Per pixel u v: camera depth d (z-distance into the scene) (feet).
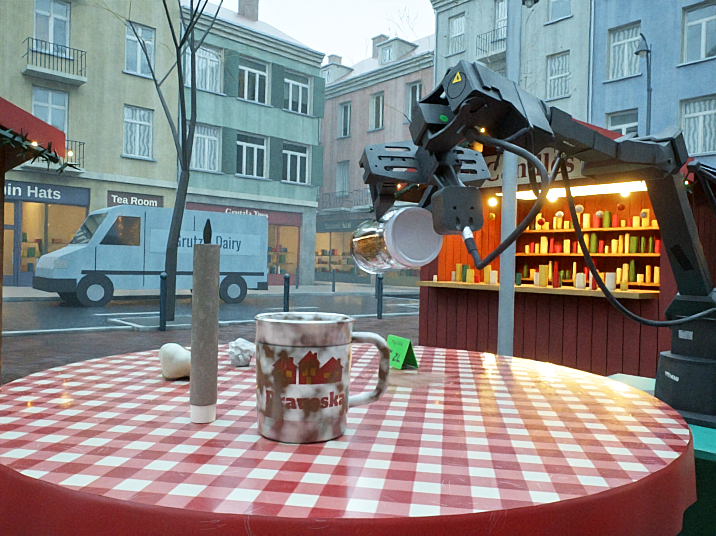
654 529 1.305
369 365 2.580
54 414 1.650
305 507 1.066
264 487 1.155
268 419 1.456
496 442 1.492
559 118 2.078
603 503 1.169
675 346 2.946
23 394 1.878
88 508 1.094
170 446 1.394
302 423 1.429
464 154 2.262
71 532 1.105
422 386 2.160
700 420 2.594
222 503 1.074
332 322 1.437
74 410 1.698
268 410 1.452
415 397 1.977
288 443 1.440
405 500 1.109
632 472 1.295
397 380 2.252
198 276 1.590
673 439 1.559
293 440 1.430
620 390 2.179
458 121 1.908
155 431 1.512
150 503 1.066
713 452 2.232
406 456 1.365
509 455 1.391
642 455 1.417
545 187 1.711
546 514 1.102
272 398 1.442
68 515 1.111
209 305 1.593
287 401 1.426
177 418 1.641
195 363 1.592
